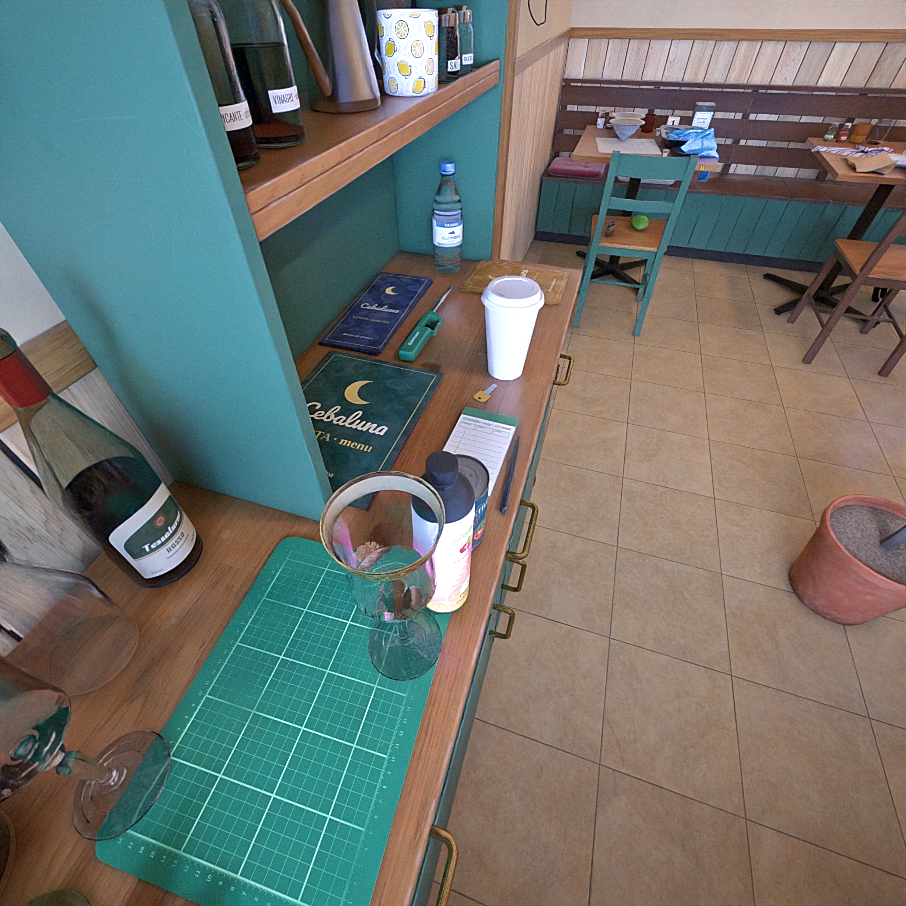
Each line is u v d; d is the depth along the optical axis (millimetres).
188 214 317
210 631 475
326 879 342
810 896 998
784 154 2915
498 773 1150
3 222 380
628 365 2343
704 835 1067
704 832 1071
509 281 693
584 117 3119
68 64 271
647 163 1969
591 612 1437
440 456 352
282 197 359
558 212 3252
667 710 1246
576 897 997
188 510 583
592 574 1528
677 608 1445
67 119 296
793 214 2845
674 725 1221
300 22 486
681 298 2820
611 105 3040
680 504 1727
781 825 1079
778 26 2618
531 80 2221
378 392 726
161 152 291
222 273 343
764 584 1500
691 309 2727
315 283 814
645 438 1974
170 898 338
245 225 320
